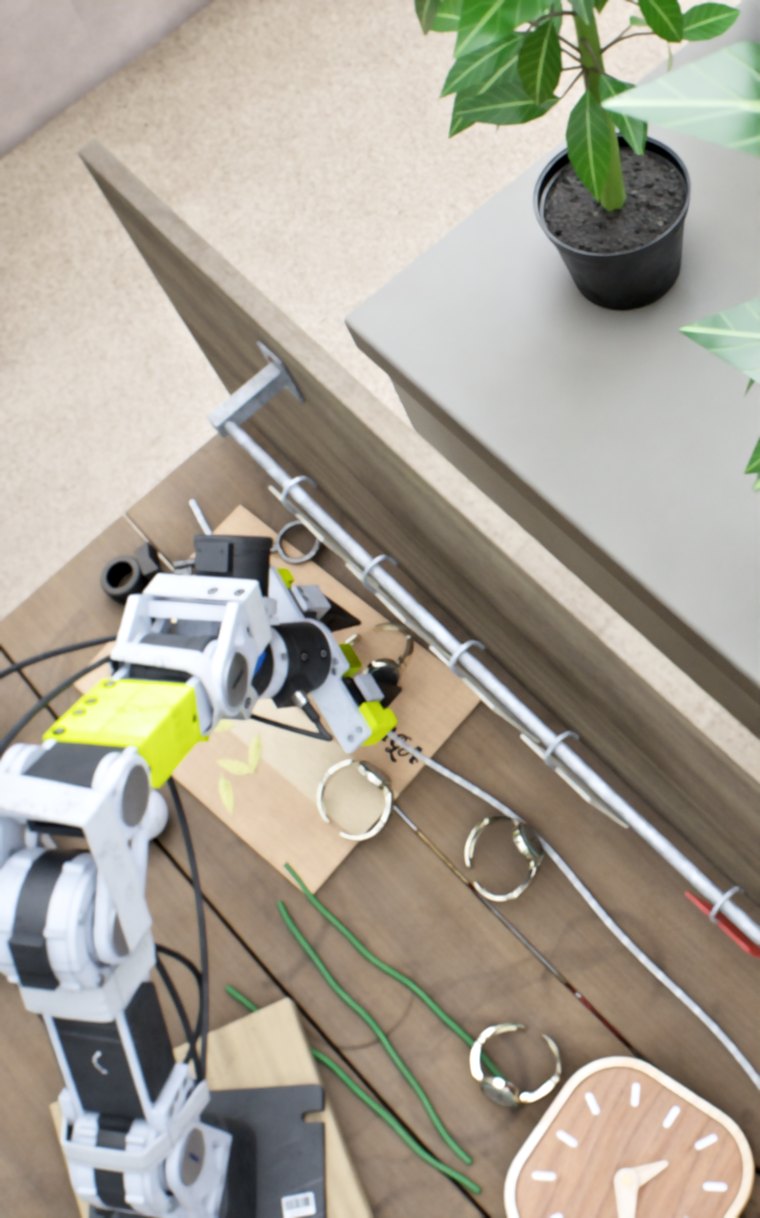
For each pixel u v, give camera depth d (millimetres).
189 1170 917
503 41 1119
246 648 1004
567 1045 1089
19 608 1279
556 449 1325
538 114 1159
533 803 1177
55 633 1266
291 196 2520
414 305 1406
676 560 1269
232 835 1175
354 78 2641
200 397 2338
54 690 903
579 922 1131
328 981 1113
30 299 2452
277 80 2652
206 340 1199
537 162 1480
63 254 2493
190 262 994
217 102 2636
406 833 1170
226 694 971
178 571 1277
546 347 1376
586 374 1360
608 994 1105
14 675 1249
